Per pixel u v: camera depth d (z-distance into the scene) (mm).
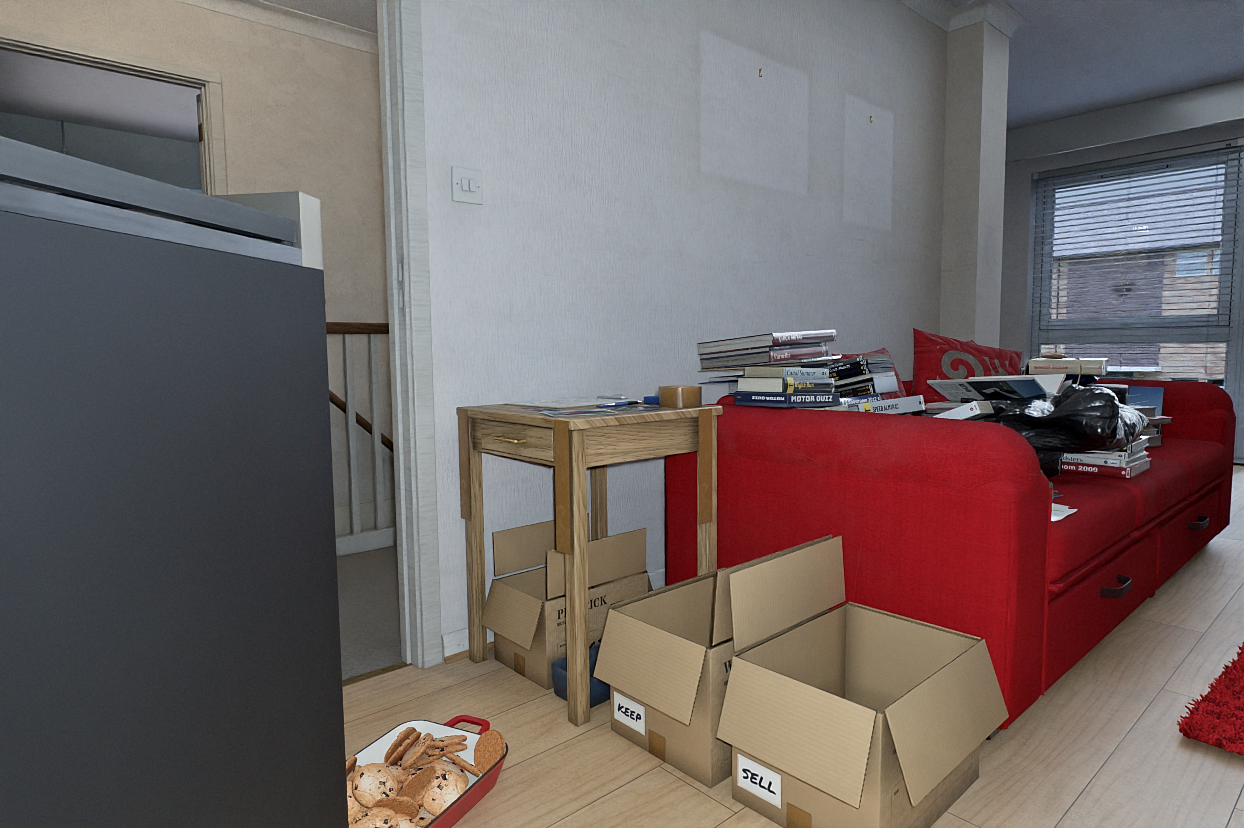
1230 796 1278
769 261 2686
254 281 700
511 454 1673
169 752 597
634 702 1455
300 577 775
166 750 594
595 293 2138
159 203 589
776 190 2690
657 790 1311
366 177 3719
